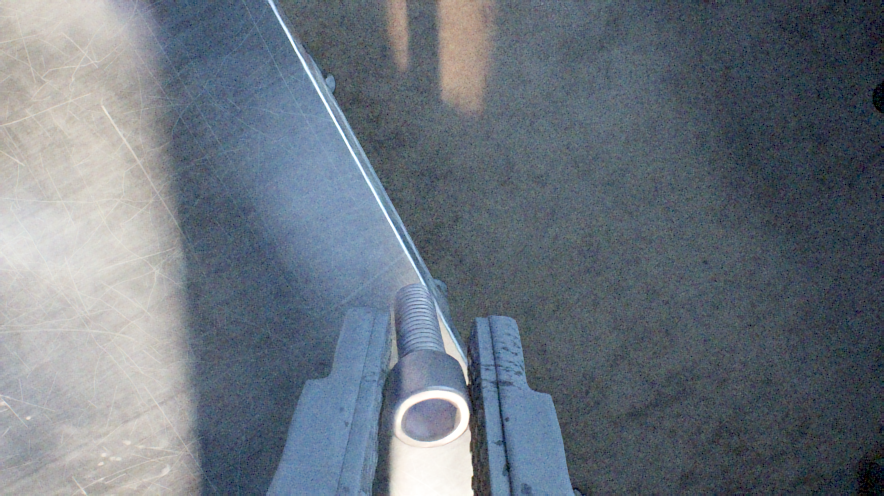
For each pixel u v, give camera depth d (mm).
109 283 248
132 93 242
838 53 1049
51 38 239
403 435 97
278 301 252
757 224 1071
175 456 256
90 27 239
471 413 97
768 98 1052
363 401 89
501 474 78
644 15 1031
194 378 253
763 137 1057
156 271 249
